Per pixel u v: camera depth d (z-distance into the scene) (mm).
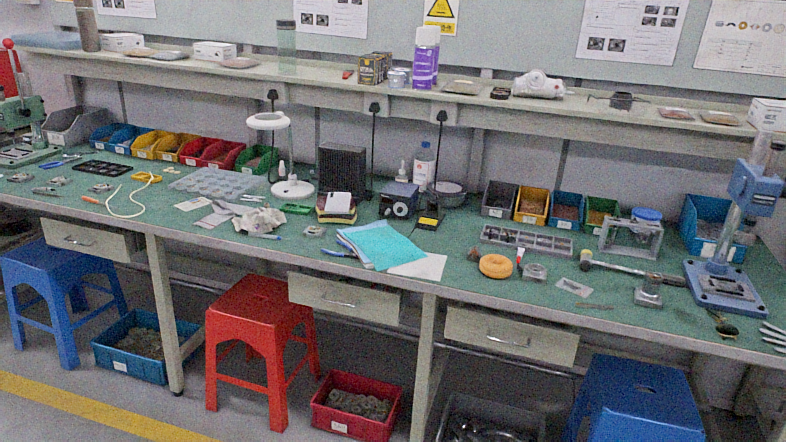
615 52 1714
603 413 1495
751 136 1476
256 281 2010
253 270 2592
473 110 1761
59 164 2091
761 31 1574
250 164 2169
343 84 1783
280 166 2108
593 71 1756
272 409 1891
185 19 2138
